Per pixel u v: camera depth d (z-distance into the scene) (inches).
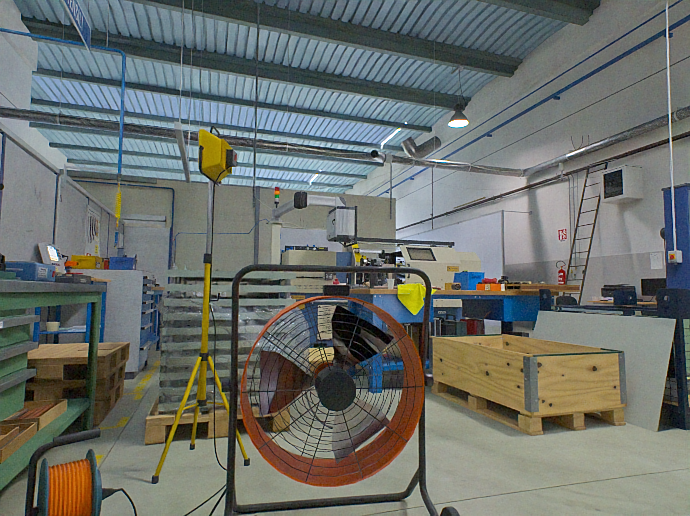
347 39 410.03
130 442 96.22
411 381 64.52
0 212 115.04
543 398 104.29
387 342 63.58
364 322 64.14
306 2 377.94
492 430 106.44
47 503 49.48
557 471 82.82
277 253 242.01
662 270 314.33
